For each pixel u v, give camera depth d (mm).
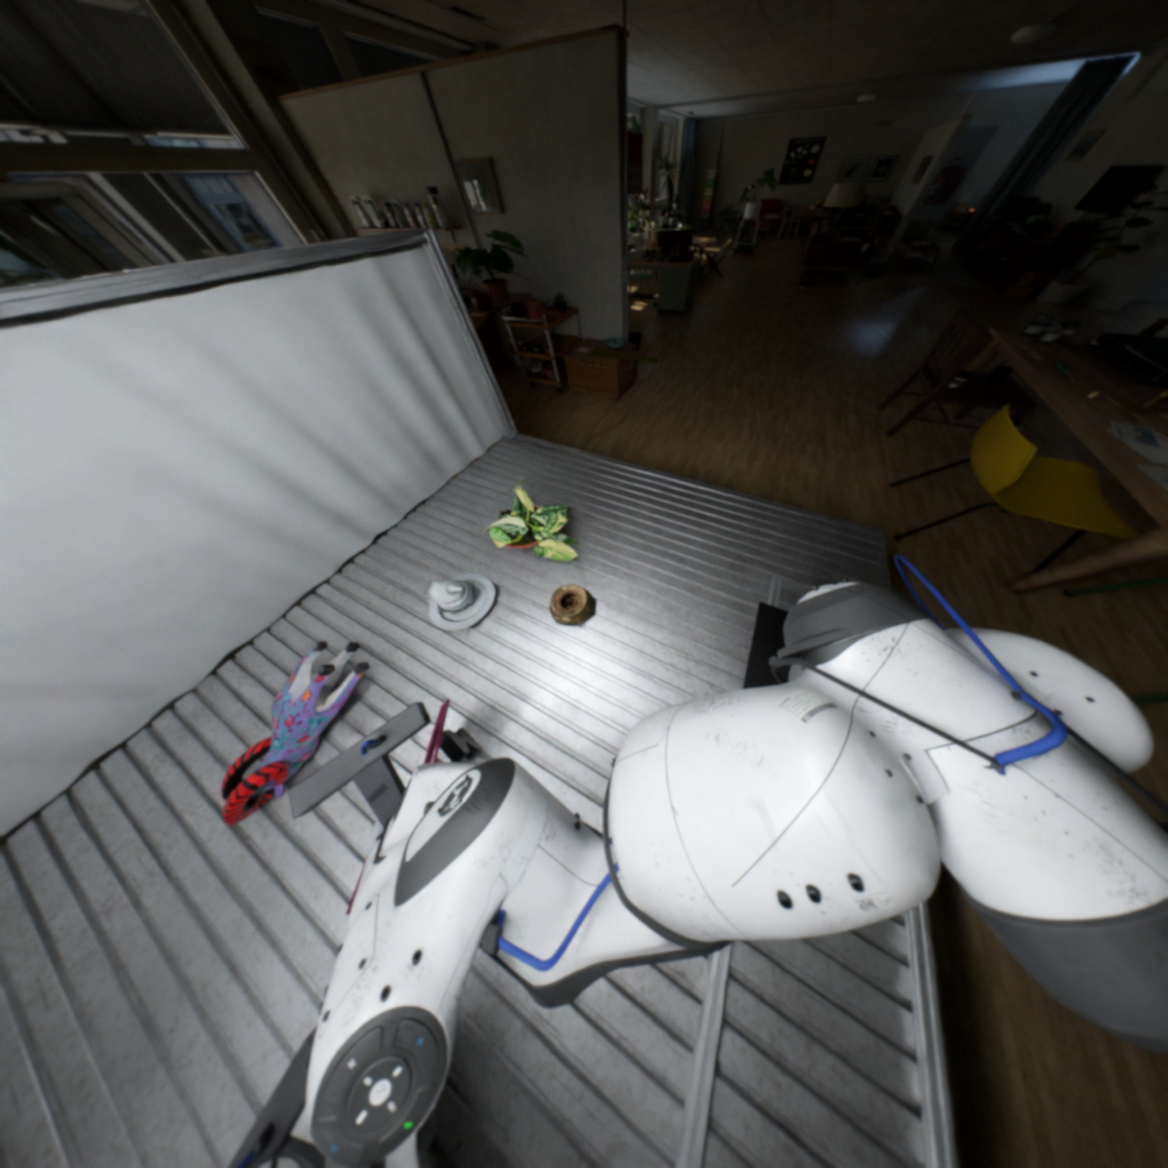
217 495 659
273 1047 415
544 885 272
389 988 213
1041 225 4971
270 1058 410
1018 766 176
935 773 183
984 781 176
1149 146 3996
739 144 9072
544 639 772
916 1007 415
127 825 568
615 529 1006
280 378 681
